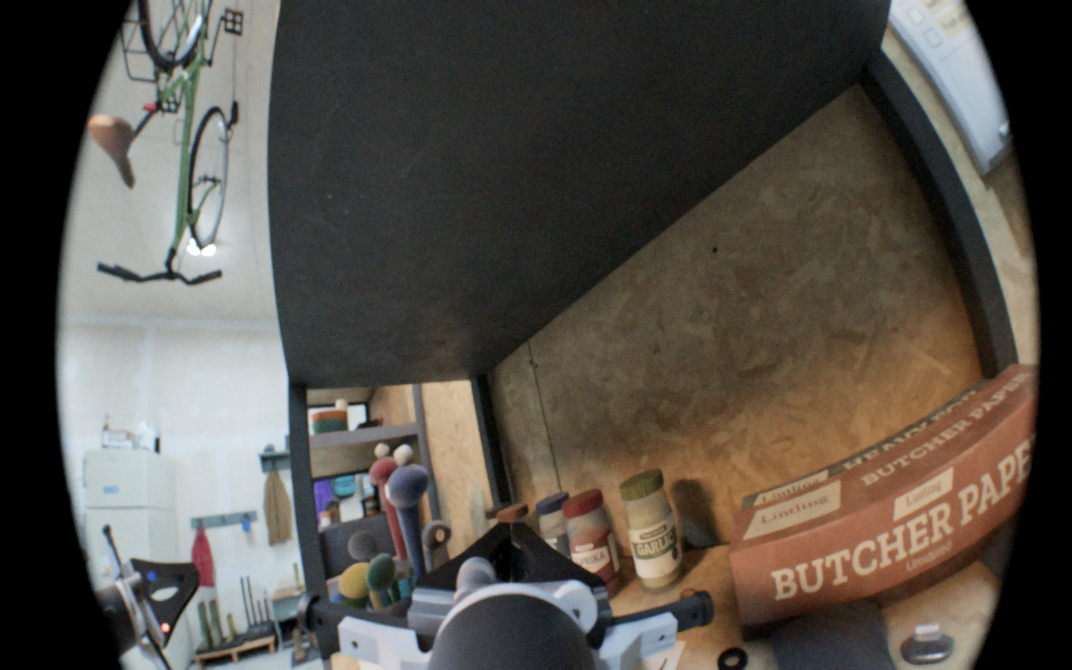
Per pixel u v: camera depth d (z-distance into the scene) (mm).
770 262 297
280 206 150
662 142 238
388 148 162
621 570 367
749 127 238
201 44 430
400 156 171
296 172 139
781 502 188
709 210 354
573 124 200
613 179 267
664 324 405
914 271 165
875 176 192
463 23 118
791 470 272
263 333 2634
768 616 145
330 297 255
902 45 128
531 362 607
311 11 78
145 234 950
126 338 1142
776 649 117
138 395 1204
